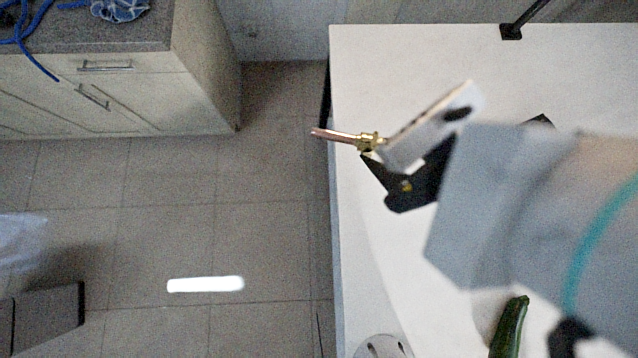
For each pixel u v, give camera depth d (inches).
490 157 4.58
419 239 23.94
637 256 3.16
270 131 62.94
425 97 27.54
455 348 21.82
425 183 8.26
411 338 21.94
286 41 58.43
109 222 57.04
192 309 53.12
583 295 3.74
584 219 3.72
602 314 3.57
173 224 57.18
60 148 60.94
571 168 4.17
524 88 28.02
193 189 59.14
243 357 51.20
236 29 54.39
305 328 52.65
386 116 26.91
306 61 65.28
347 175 25.30
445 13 56.05
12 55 30.45
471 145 5.00
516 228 4.60
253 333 52.25
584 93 28.00
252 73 66.75
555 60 28.96
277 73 66.89
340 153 25.84
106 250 55.60
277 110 64.34
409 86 27.82
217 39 47.59
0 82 36.09
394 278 23.08
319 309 53.56
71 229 56.53
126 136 57.20
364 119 26.79
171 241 56.30
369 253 23.56
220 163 60.75
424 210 24.60
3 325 38.81
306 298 54.01
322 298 54.07
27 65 32.32
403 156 7.16
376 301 22.59
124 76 35.35
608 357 21.86
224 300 53.64
